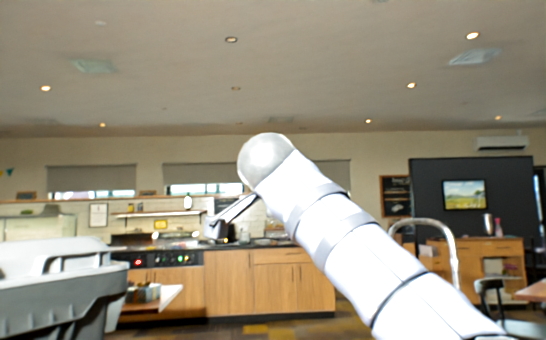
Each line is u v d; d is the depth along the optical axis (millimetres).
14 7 3806
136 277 5394
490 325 340
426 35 4573
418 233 6464
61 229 6156
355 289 388
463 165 6629
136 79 5631
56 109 6993
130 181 9117
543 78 6244
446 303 351
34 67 5177
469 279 5938
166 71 5359
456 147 9676
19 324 1302
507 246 6023
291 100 6801
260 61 5104
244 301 5437
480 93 6841
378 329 369
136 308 2590
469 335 339
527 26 4508
